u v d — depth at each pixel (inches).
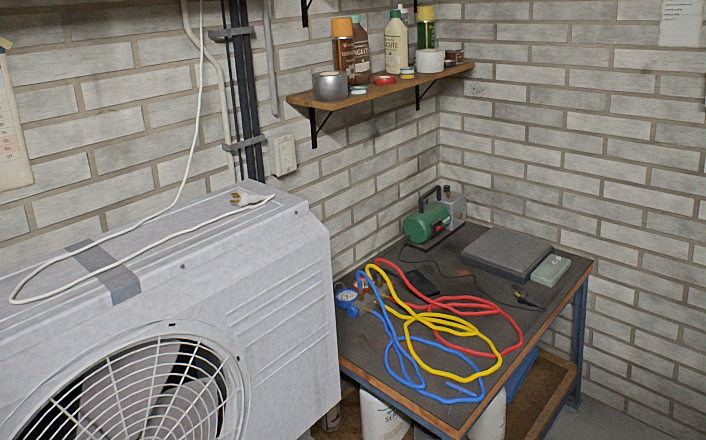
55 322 29.35
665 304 64.85
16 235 39.57
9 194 38.86
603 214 67.86
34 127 39.56
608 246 68.32
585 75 65.60
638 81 61.46
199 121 50.27
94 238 38.62
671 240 62.73
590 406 73.53
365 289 63.58
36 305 30.38
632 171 64.14
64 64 40.57
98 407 31.46
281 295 39.26
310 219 42.88
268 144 56.63
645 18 59.51
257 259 37.98
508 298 61.85
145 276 33.22
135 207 46.48
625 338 69.44
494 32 73.09
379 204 73.94
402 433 62.80
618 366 71.01
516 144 74.49
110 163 44.28
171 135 48.23
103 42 42.57
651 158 62.29
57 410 37.51
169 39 46.86
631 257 66.53
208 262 36.39
